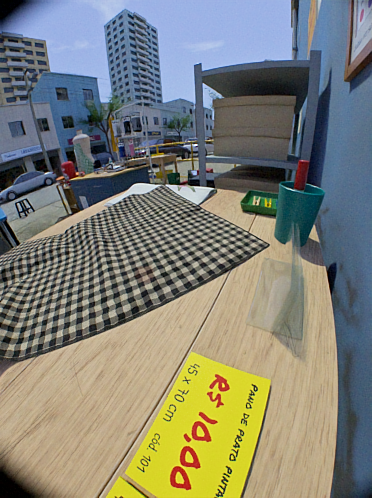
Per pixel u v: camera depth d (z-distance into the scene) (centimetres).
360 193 17.6
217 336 14.2
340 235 23.2
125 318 15.7
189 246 26.5
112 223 35.9
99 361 11.7
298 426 7.3
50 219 260.7
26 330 12.8
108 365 11.5
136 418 8.3
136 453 6.0
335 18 17.4
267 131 53.2
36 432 5.7
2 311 12.5
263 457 6.1
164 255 24.8
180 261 23.5
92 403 8.7
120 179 154.4
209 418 8.0
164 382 10.8
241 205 37.2
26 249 28.4
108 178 144.2
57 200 401.5
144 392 10.0
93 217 36.4
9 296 14.8
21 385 8.2
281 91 54.9
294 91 52.2
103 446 6.3
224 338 14.0
